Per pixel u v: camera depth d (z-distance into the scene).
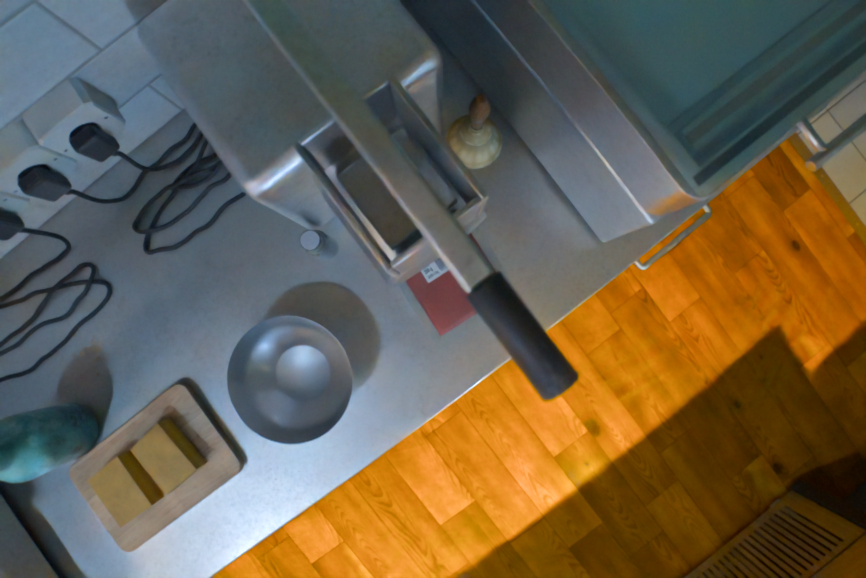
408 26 0.487
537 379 0.345
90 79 0.581
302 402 0.734
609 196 0.599
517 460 1.621
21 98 0.537
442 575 1.606
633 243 0.747
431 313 0.732
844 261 1.644
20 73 0.511
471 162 0.741
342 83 0.356
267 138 0.482
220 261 0.748
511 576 1.605
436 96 0.566
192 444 0.719
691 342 1.635
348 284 0.746
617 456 1.620
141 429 0.720
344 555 1.609
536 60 0.526
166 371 0.741
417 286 0.733
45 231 0.679
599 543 1.608
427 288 0.733
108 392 0.740
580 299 0.744
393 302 0.744
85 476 0.717
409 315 0.744
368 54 0.485
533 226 0.748
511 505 1.615
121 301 0.746
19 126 0.557
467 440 1.625
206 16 0.487
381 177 0.355
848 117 1.666
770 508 1.571
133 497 0.680
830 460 1.615
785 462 1.616
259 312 0.745
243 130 0.482
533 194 0.750
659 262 1.646
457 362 0.740
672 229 0.747
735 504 1.611
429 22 0.730
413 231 0.463
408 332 0.743
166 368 0.741
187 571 0.728
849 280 1.641
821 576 1.252
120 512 0.679
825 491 1.611
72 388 0.741
